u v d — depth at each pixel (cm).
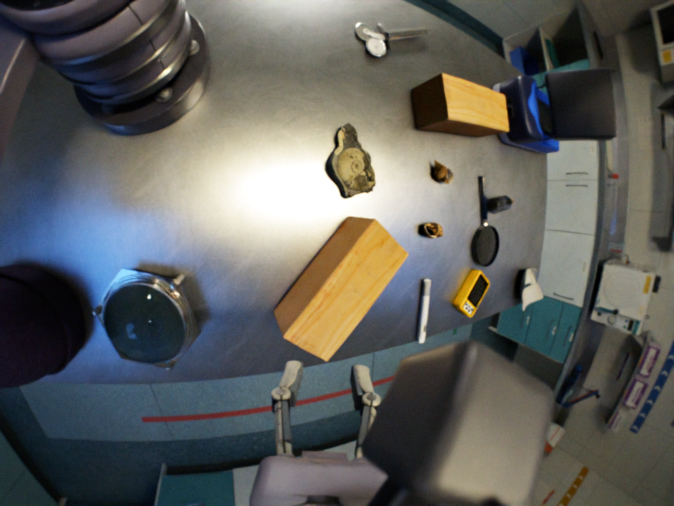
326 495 6.3
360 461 8.6
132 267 29.9
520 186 59.2
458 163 48.4
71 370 26.9
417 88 39.6
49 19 6.9
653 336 98.7
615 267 105.4
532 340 165.0
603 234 113.5
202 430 126.9
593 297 123.9
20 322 15.9
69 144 22.8
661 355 90.6
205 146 31.2
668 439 71.0
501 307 64.5
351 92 37.4
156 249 31.0
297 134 35.7
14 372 14.3
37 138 20.2
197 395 122.8
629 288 95.3
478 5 120.8
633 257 118.3
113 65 13.9
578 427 144.7
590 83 31.7
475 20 138.2
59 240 24.5
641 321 88.2
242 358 38.5
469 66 46.0
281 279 38.8
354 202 41.1
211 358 36.5
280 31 31.0
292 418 149.3
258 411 139.1
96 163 25.3
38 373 17.6
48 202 22.9
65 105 21.2
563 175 135.0
